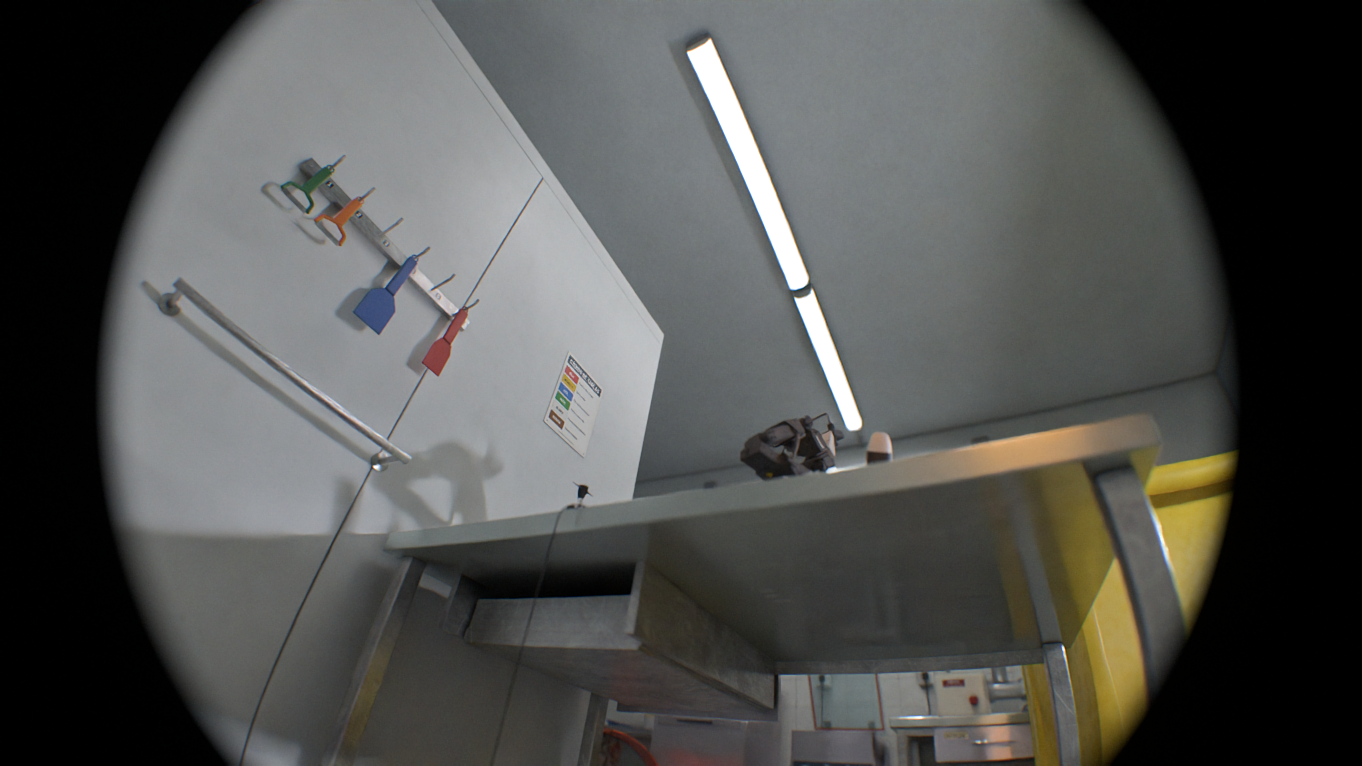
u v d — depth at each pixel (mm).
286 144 922
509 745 1101
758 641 1060
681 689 985
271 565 766
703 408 3602
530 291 1554
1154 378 2776
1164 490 1023
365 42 1139
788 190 2278
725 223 2453
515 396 1395
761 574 759
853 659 1101
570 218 1854
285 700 723
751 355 3128
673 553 739
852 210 2308
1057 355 2776
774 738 2624
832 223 2374
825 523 606
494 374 1342
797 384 3278
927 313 2699
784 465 842
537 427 1448
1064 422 3027
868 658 1082
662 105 2057
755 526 636
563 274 1735
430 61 1343
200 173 756
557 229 1762
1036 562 628
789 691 2880
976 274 2462
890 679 2659
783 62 1863
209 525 694
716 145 2162
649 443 4044
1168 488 1016
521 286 1520
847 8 1680
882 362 3028
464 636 929
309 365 902
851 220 2348
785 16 1735
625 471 1815
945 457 524
